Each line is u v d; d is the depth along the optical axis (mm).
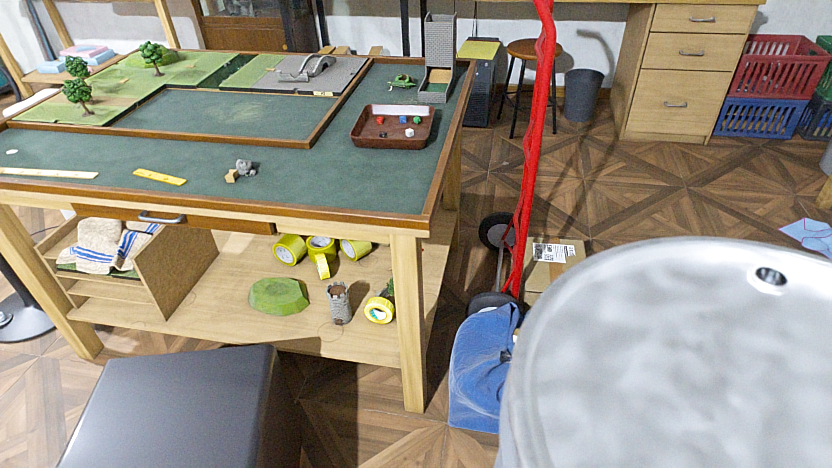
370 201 1063
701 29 2341
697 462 520
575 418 564
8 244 1373
